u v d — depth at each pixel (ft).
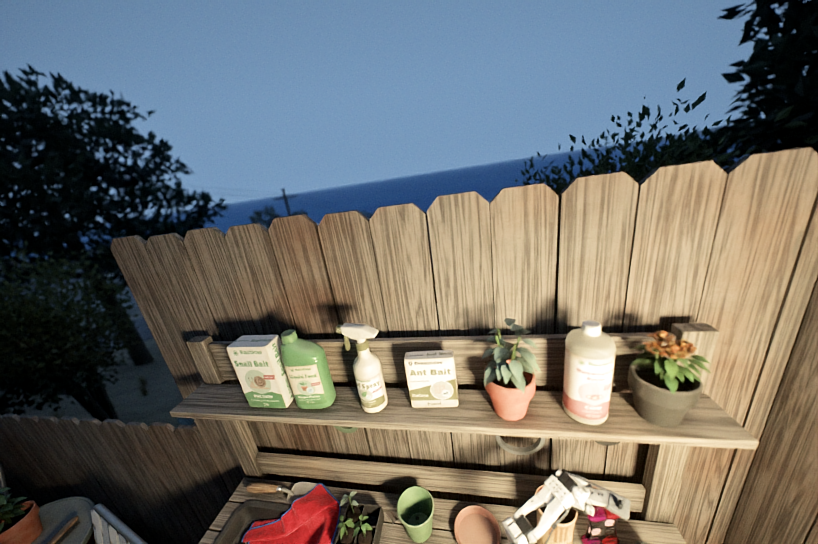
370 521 2.898
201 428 3.860
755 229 1.900
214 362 3.035
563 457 2.855
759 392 2.262
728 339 2.172
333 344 2.657
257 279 2.818
